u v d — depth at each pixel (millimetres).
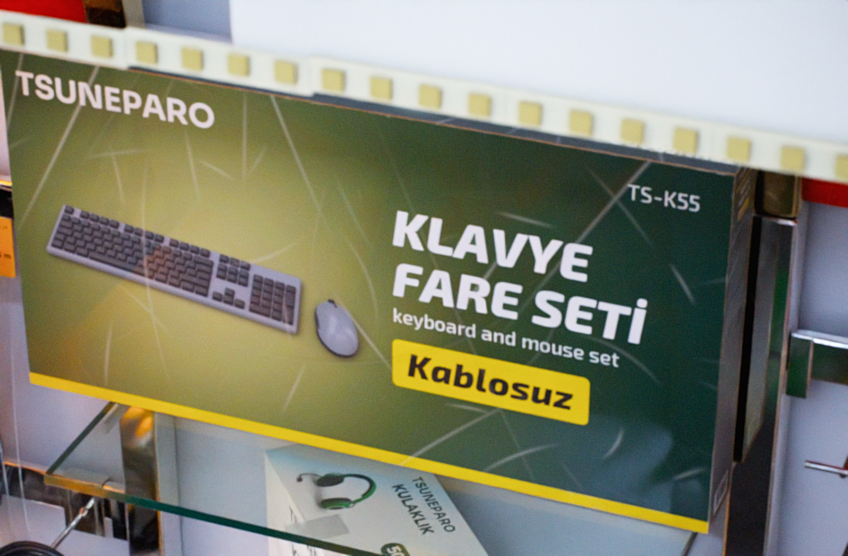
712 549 1606
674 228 1385
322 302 1505
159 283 1546
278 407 1559
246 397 1565
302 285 1504
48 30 813
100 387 1608
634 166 1375
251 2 783
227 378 1563
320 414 1549
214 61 796
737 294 1425
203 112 1468
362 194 1454
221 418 1582
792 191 1419
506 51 757
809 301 1487
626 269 1410
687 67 736
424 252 1458
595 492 1497
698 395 1434
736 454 1525
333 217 1470
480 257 1444
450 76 769
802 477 1551
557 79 755
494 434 1505
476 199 1425
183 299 1545
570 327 1445
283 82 787
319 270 1494
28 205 1555
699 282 1396
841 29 712
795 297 1468
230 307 1534
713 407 1434
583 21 742
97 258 1555
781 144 733
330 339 1517
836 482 1544
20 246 1575
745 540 1555
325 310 1507
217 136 1473
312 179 1462
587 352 1449
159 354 1575
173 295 1547
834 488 1546
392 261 1470
